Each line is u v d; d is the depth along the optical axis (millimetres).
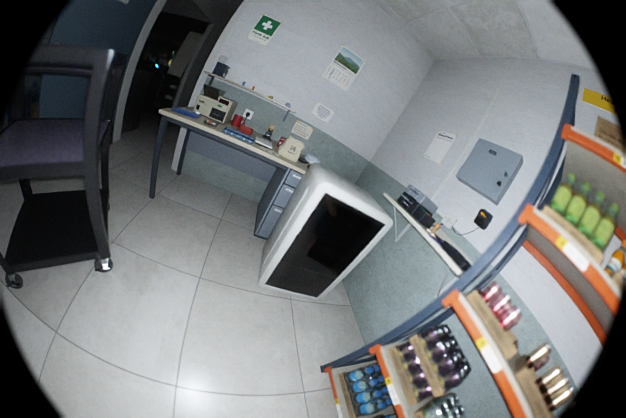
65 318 230
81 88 469
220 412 418
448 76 1166
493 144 705
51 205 333
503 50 524
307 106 1574
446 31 818
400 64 1394
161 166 1540
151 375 382
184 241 1089
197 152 1549
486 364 417
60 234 333
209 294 910
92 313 367
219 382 541
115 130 1212
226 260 1192
